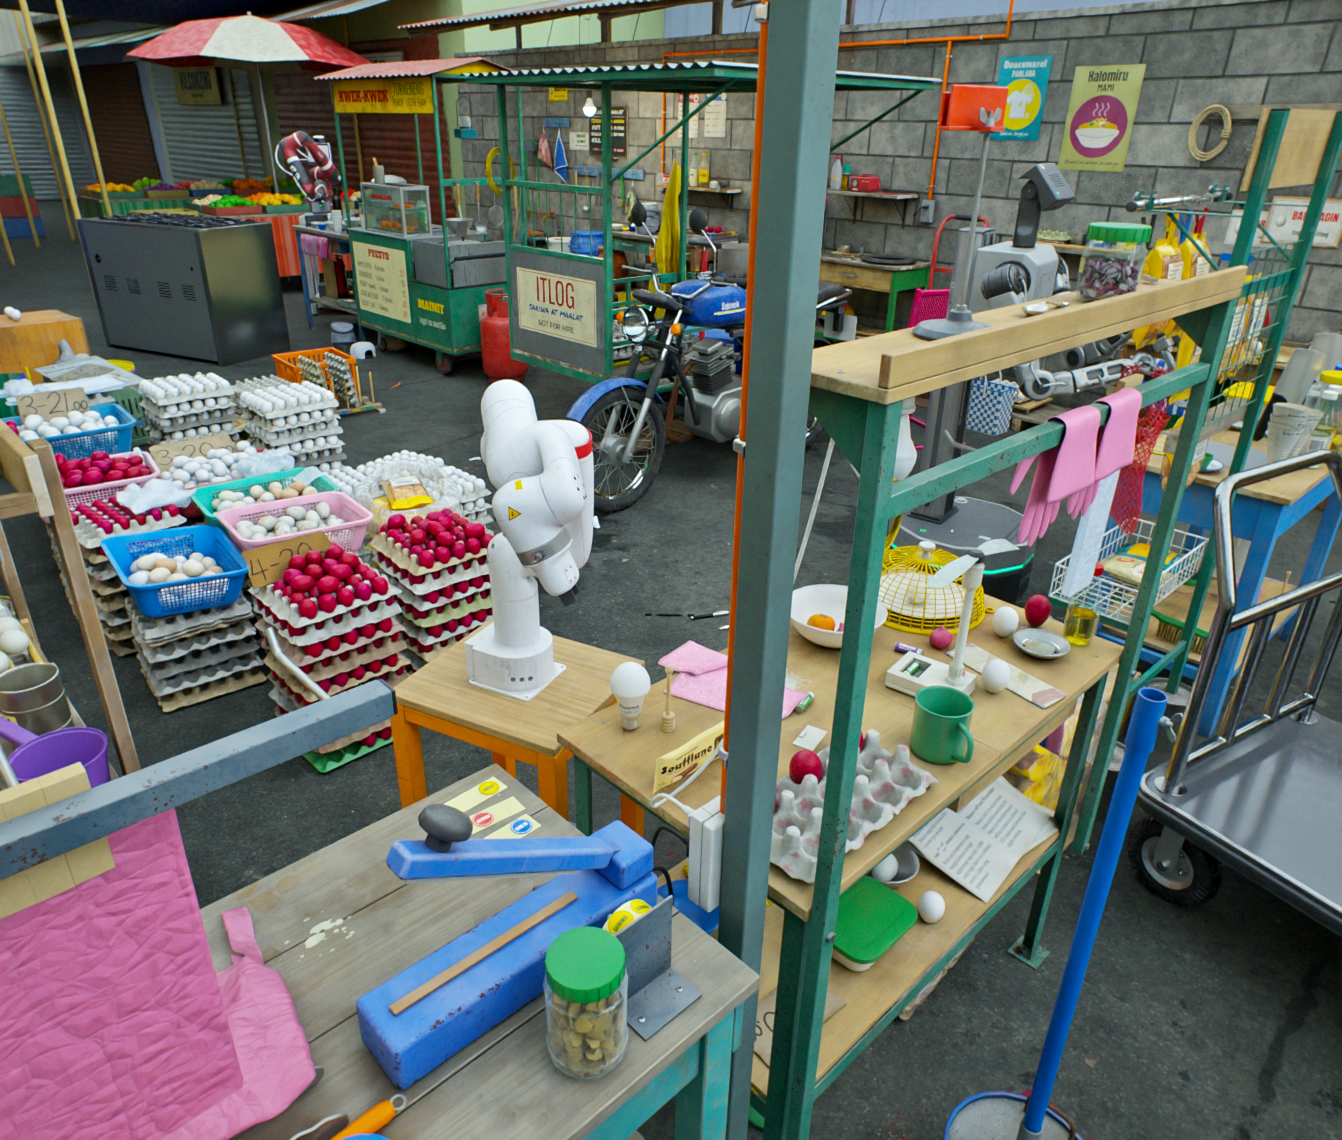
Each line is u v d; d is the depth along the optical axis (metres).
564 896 1.010
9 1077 0.541
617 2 5.772
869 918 1.520
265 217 8.674
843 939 1.478
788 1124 1.247
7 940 0.513
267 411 3.467
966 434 5.267
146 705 2.728
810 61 0.695
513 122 8.459
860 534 0.876
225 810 2.320
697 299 3.953
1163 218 4.851
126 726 1.490
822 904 1.067
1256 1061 1.743
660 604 3.352
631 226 7.192
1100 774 1.721
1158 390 1.276
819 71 0.705
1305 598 1.956
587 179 7.872
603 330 4.338
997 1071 1.711
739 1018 1.041
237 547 2.817
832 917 1.083
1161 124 4.744
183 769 0.526
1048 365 5.510
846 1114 1.632
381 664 2.471
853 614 0.910
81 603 1.385
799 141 0.716
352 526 2.825
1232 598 1.797
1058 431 1.089
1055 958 1.946
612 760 1.334
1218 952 1.969
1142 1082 1.698
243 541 2.642
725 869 1.057
